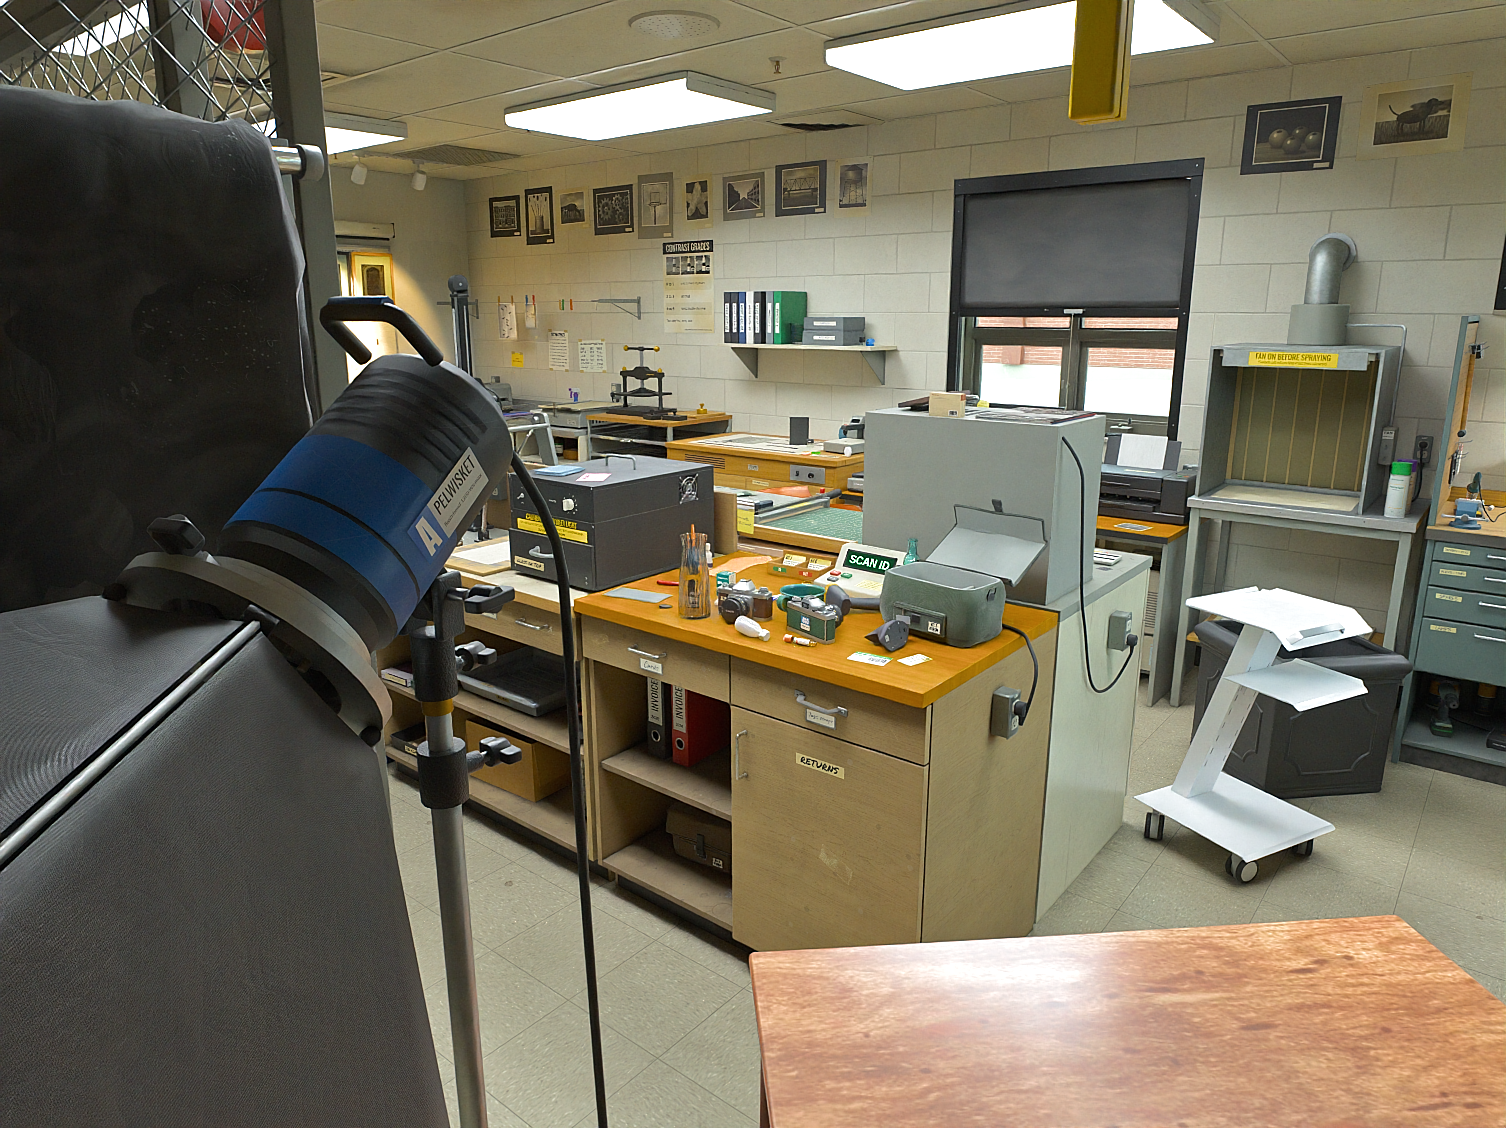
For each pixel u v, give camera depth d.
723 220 5.911
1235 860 2.853
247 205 0.861
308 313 1.046
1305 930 1.450
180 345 0.835
